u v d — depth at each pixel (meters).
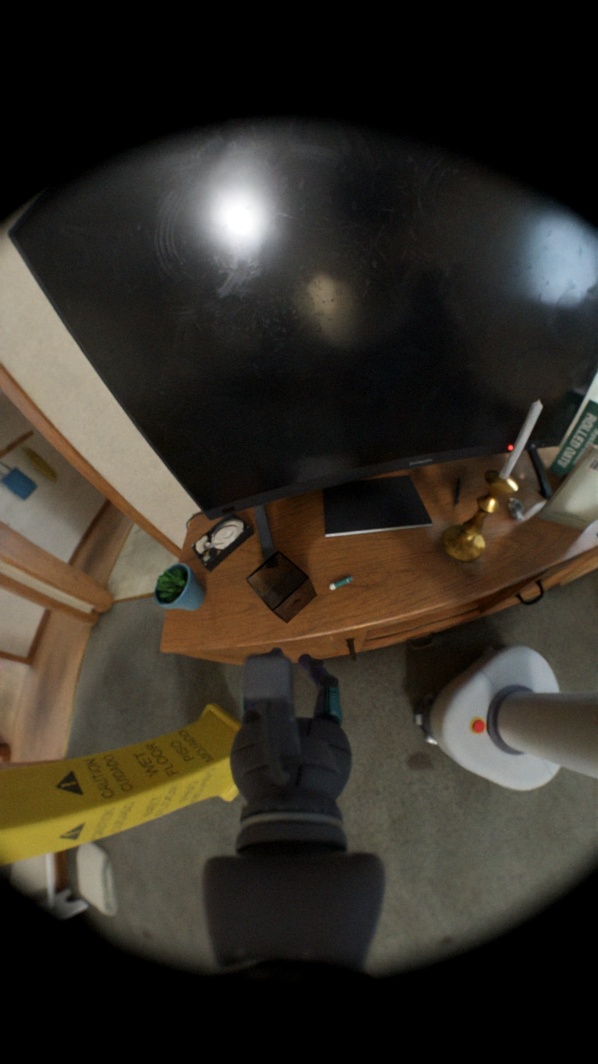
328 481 0.390
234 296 0.143
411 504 0.407
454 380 0.228
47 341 0.175
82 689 0.913
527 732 0.216
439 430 0.303
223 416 0.264
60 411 0.292
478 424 0.287
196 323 0.159
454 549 0.321
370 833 0.360
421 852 0.273
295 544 0.439
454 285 0.122
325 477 0.381
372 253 0.108
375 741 0.553
